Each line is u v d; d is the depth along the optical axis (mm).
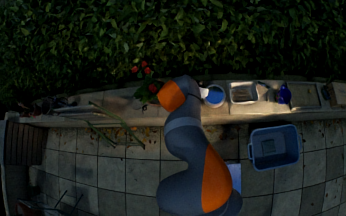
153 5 579
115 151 1700
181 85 574
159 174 1537
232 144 1441
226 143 1457
